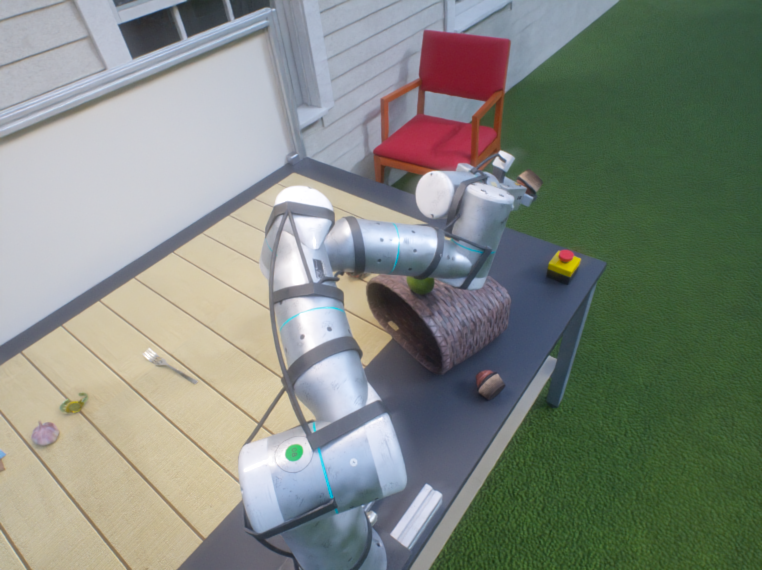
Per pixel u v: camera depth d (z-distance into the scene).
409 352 1.293
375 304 1.376
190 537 1.008
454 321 1.147
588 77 4.174
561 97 3.950
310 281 0.724
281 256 0.769
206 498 1.063
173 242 1.735
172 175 1.672
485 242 0.992
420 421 1.153
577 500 1.721
